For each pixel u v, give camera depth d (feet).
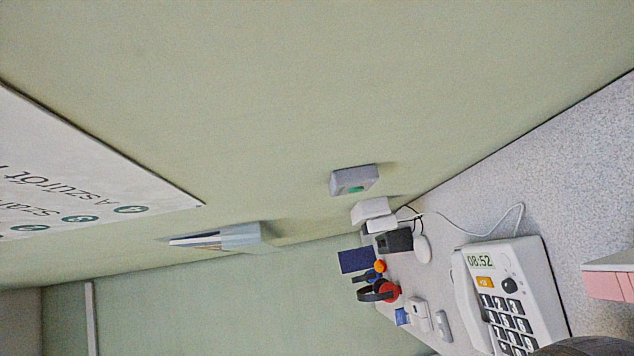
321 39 0.470
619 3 0.487
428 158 1.359
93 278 5.058
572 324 1.126
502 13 0.474
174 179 0.961
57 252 1.840
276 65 0.513
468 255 1.559
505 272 1.285
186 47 0.422
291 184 1.330
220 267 5.259
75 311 4.893
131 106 0.528
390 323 5.172
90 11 0.324
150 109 0.553
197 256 4.289
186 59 0.446
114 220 1.273
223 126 0.688
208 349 4.894
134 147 0.685
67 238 1.488
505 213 1.453
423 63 0.591
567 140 1.036
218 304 5.096
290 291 5.226
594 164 0.945
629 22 0.551
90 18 0.333
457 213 1.960
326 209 2.231
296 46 0.475
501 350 1.476
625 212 0.863
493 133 1.168
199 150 0.787
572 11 0.492
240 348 4.932
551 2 0.462
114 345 4.800
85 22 0.336
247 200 1.459
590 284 0.726
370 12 0.429
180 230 1.909
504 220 1.485
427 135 1.040
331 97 0.661
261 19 0.403
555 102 0.945
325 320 5.132
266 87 0.572
